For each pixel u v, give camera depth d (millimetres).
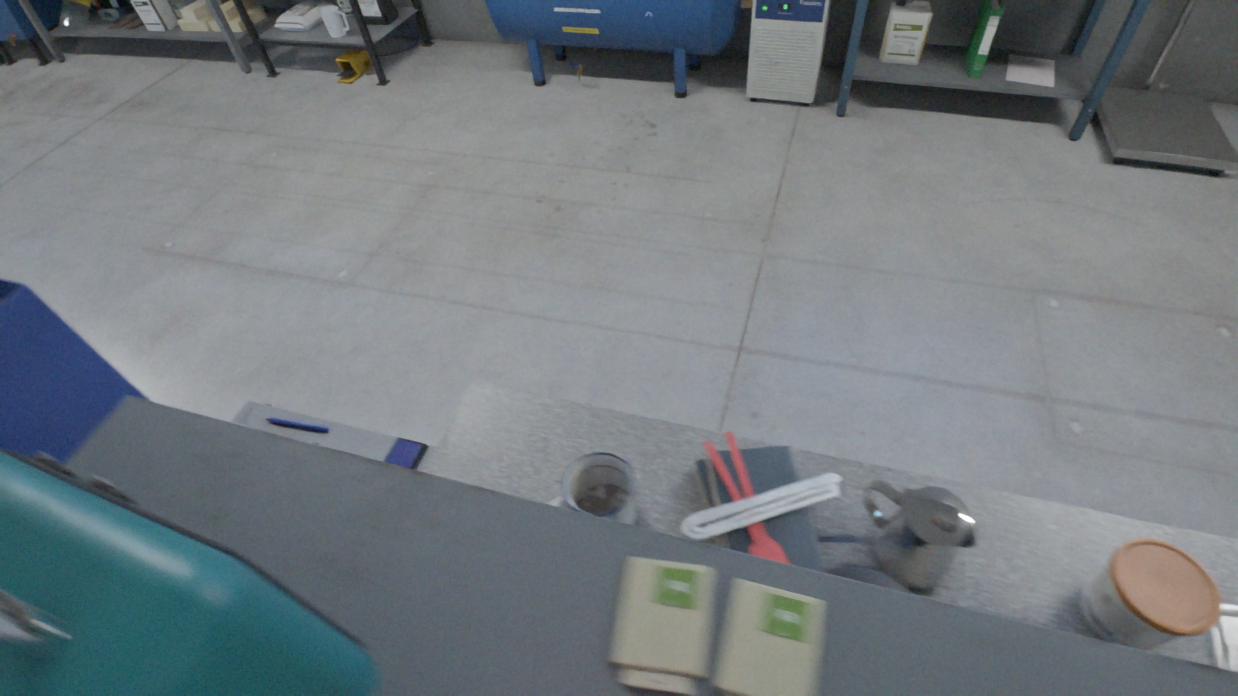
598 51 3805
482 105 3438
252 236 2775
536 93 3491
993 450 1852
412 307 2405
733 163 2917
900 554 695
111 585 184
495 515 362
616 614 321
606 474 818
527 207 2784
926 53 3124
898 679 294
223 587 191
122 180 3174
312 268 2599
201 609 184
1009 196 2644
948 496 682
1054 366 2042
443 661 311
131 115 3664
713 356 2155
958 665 296
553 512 361
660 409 2023
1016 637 302
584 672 304
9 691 164
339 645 252
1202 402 1916
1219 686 281
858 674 296
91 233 2878
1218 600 612
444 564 344
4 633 160
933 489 689
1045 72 2935
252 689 203
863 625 311
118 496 313
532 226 2691
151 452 405
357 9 3362
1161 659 291
